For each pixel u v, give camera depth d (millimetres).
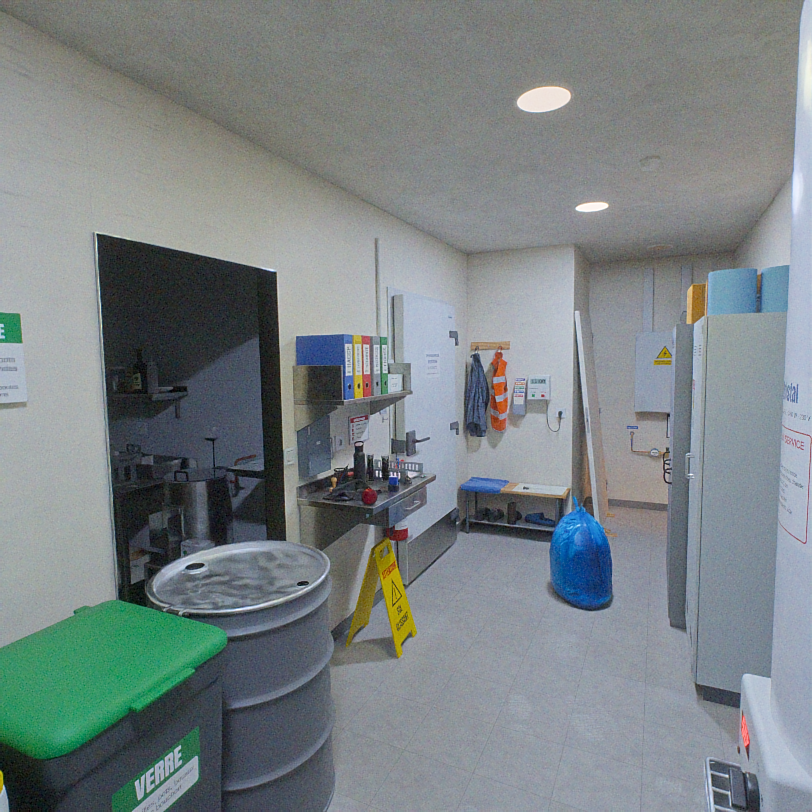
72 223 1643
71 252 1642
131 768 1181
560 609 3393
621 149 2499
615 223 3904
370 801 1944
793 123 2243
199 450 3583
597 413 5293
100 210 1724
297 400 2648
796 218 632
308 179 2732
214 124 2152
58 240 1606
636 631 3110
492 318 4932
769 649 2344
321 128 2224
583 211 3565
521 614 3335
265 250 2447
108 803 1133
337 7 1460
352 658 2873
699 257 5169
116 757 1146
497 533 4870
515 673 2715
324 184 2862
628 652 2892
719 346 2330
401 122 2178
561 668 2753
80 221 1665
